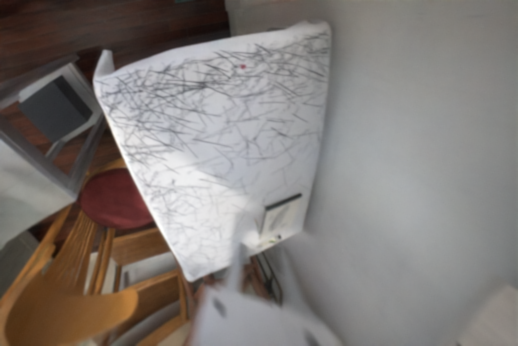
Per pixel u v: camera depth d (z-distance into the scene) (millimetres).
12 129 380
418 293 374
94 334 480
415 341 420
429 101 279
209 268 572
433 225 313
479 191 258
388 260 407
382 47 346
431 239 322
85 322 484
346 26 424
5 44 814
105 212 690
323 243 644
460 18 232
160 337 744
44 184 396
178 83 337
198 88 350
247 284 576
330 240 601
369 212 430
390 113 351
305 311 108
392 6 307
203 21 1089
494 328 659
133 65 330
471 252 287
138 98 324
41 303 441
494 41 217
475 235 277
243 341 89
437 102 270
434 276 339
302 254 823
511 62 213
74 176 483
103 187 651
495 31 215
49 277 466
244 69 366
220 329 93
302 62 404
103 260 621
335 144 533
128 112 325
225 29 1140
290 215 582
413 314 400
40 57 887
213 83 356
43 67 612
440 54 256
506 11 209
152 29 1022
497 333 653
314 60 414
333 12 452
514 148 227
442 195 291
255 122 413
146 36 1024
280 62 387
